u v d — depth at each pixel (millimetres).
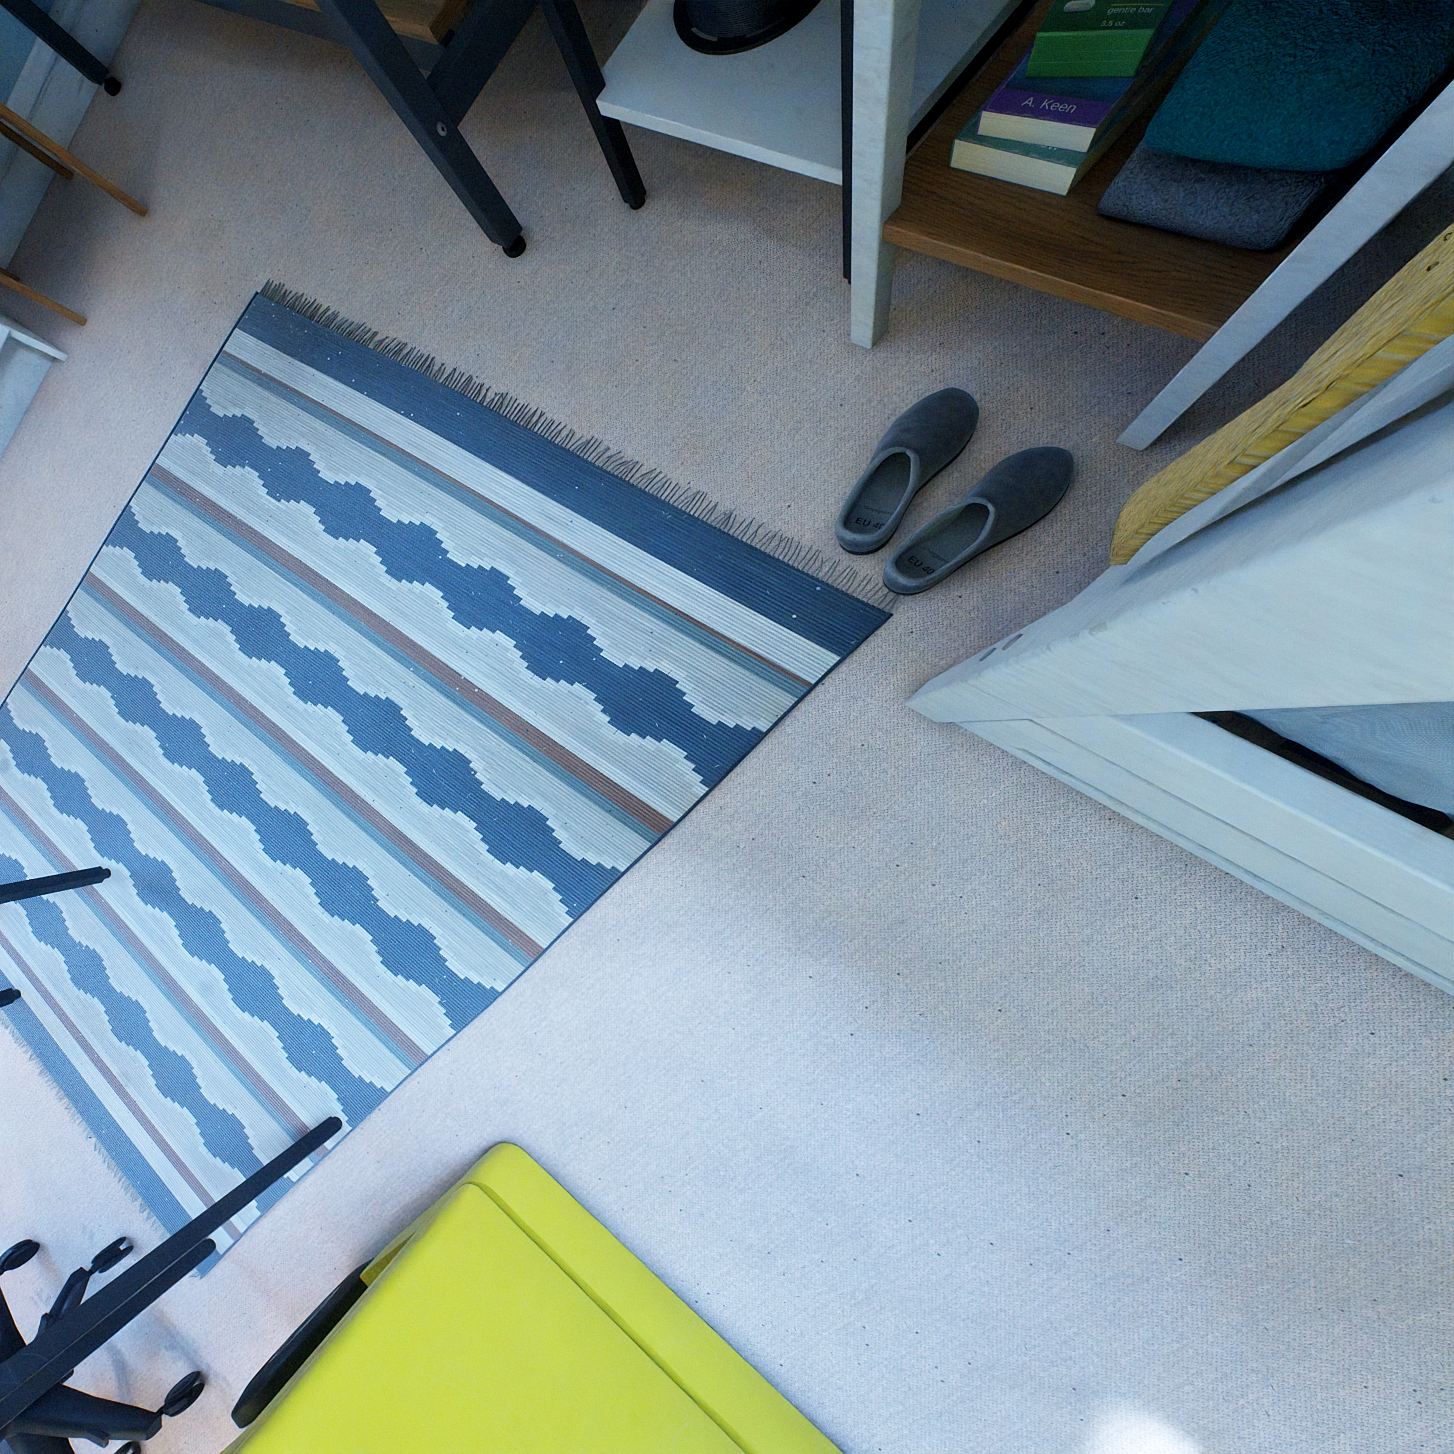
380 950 875
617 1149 756
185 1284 1008
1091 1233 591
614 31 776
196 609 1011
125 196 1043
